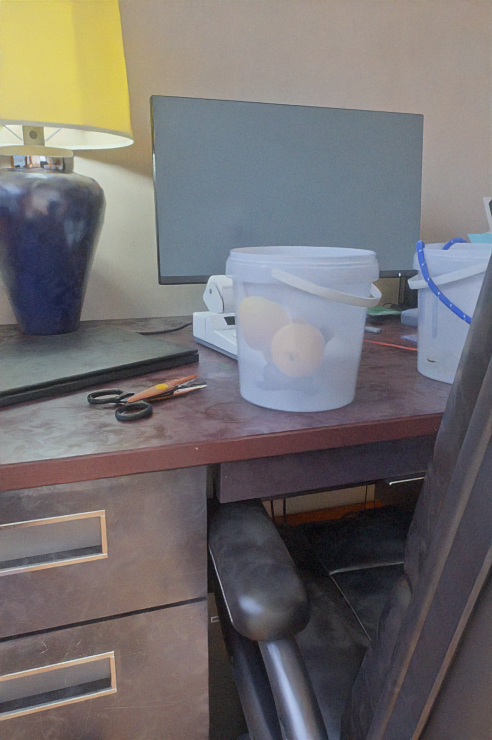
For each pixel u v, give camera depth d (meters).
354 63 1.449
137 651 0.687
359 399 0.768
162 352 0.921
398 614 0.401
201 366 0.922
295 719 0.477
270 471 0.684
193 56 1.325
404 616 0.395
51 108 0.924
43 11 0.895
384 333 1.186
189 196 1.142
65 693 0.683
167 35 1.296
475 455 0.285
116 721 0.704
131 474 0.609
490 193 1.677
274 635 0.536
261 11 1.346
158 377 0.859
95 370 0.815
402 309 1.481
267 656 0.531
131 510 0.635
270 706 0.669
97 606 0.654
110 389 0.761
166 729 0.732
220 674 1.020
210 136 1.136
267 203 1.196
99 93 0.976
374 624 0.741
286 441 0.657
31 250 1.042
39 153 1.036
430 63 1.513
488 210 1.299
